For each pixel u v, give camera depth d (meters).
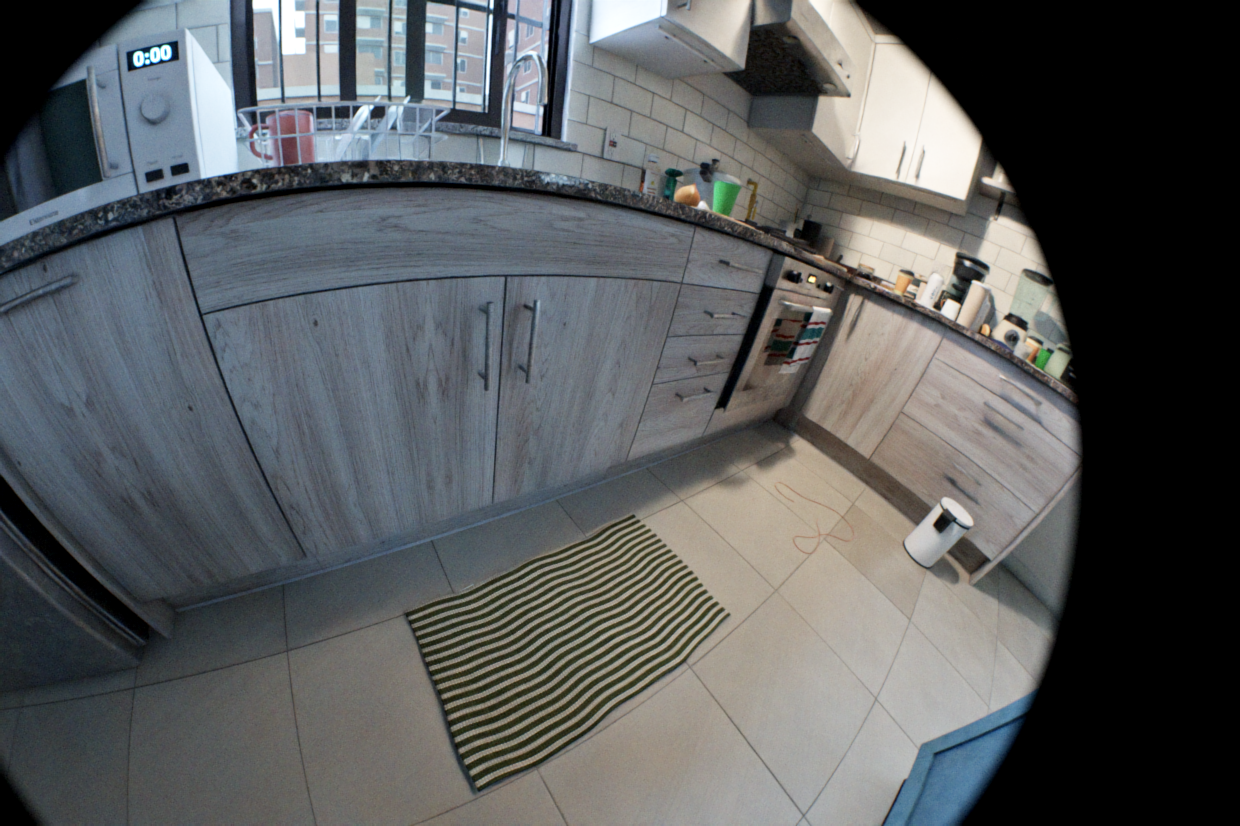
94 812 0.316
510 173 0.427
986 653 0.581
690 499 1.212
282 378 0.505
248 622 0.756
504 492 0.933
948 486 0.913
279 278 0.417
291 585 0.857
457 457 0.781
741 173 1.221
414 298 0.527
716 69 0.669
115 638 0.517
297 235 0.394
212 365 0.437
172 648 0.657
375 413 0.623
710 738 0.599
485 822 0.490
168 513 0.527
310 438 0.591
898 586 0.866
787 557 0.998
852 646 0.725
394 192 0.414
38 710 0.410
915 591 0.839
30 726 0.372
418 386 0.630
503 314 0.619
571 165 0.972
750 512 1.167
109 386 0.365
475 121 0.807
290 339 0.476
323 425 0.588
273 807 0.455
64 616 0.401
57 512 0.397
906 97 0.608
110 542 0.487
